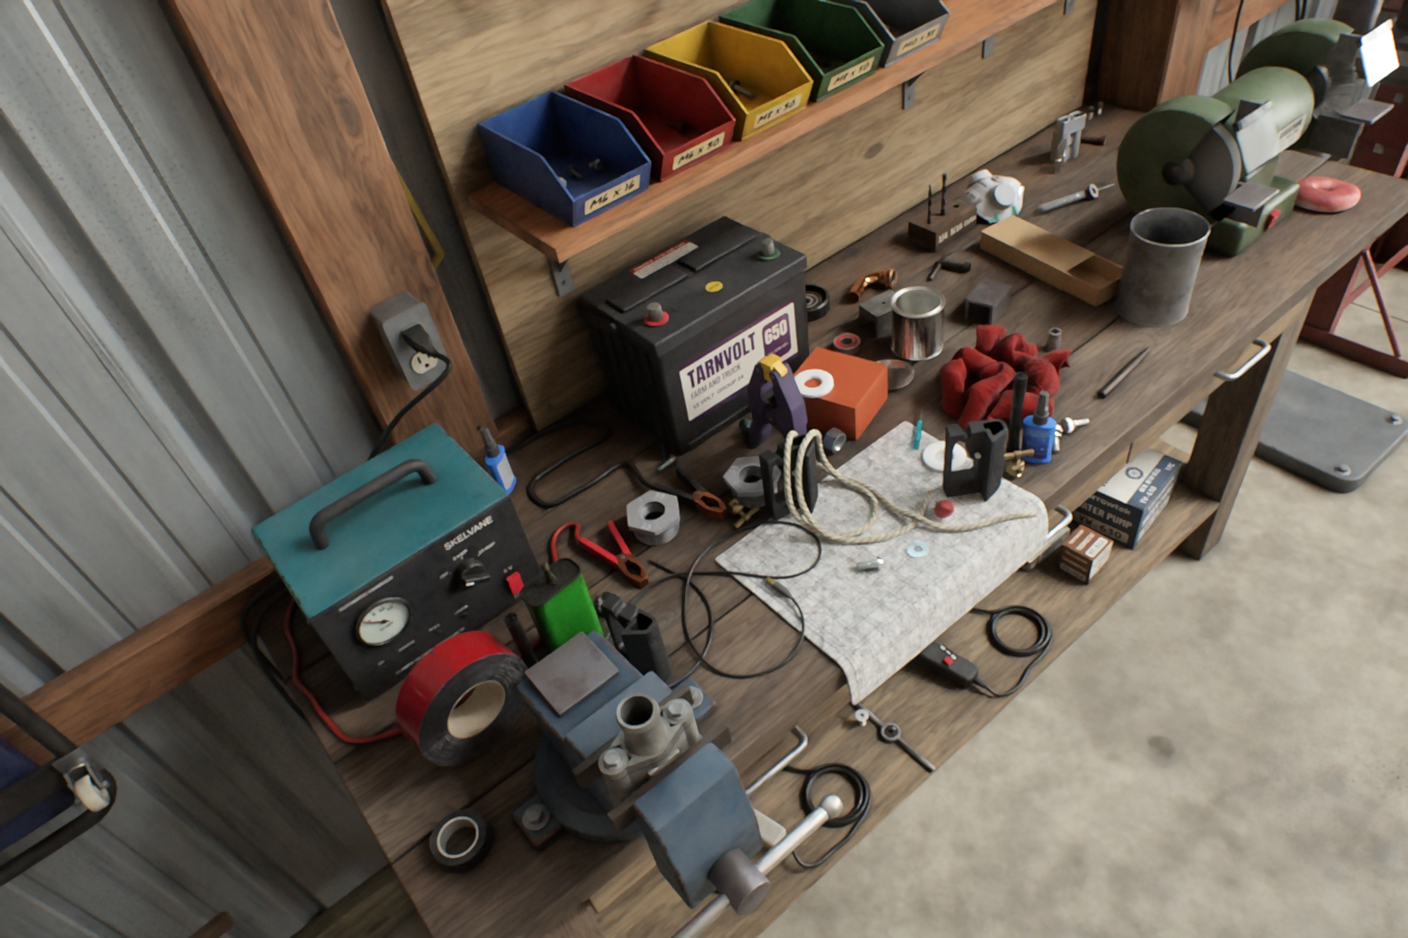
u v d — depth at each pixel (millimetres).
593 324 1268
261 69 932
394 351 1127
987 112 1670
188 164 968
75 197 920
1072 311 1406
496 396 1369
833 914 1707
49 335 966
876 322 1412
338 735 1055
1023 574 1933
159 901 1444
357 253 1090
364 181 1053
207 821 1449
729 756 974
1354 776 1744
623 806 768
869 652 1041
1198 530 2079
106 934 1414
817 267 1588
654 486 1247
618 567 1167
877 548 1136
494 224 1165
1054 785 1815
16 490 1020
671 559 1176
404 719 944
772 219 1466
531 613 1017
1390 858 1638
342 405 1219
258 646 1327
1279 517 2184
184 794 1395
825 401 1259
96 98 894
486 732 1006
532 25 1067
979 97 1635
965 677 1743
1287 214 1479
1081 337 1361
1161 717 1881
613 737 814
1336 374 2483
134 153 935
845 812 1633
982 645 1829
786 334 1316
